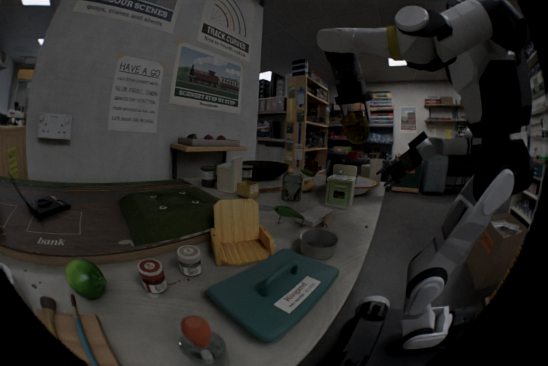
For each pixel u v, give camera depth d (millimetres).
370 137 3664
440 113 2522
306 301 137
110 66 509
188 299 147
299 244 308
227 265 235
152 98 655
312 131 2585
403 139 3141
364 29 342
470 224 164
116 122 546
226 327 111
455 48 160
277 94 3070
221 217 308
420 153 522
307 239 313
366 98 447
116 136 548
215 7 853
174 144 688
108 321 58
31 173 252
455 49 161
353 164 3895
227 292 152
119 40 519
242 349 80
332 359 206
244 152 1057
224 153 917
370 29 326
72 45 368
